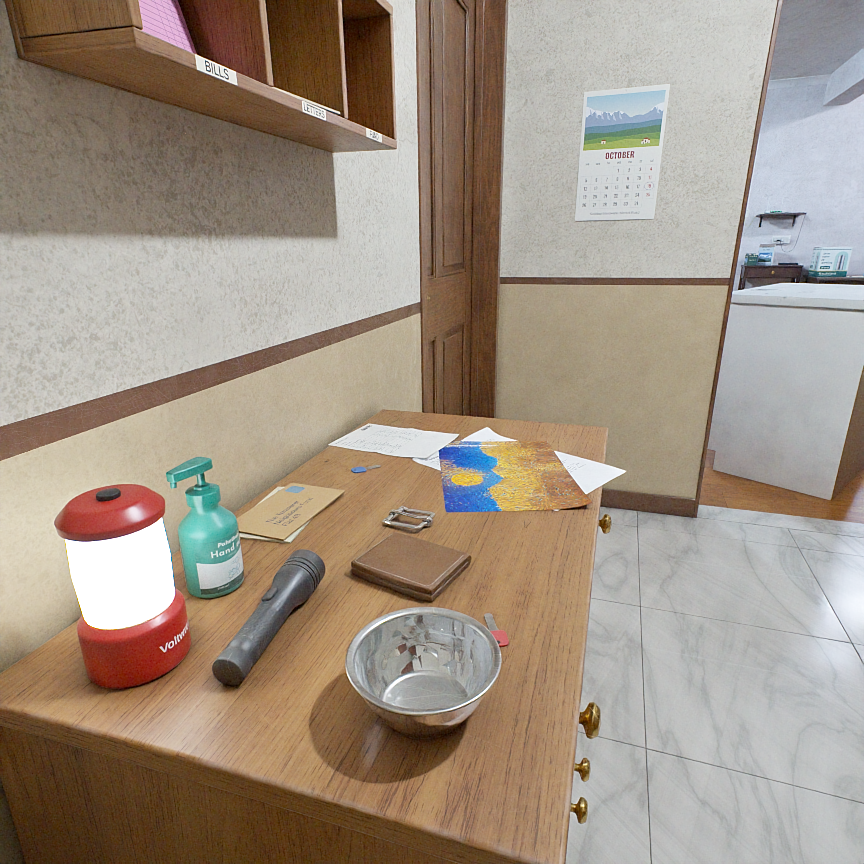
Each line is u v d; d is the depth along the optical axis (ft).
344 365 3.787
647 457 8.456
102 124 1.944
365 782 1.362
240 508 2.753
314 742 1.470
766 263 22.674
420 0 4.434
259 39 2.060
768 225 22.718
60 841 1.786
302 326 3.244
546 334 8.340
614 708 5.087
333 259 3.519
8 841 1.873
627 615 6.325
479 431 3.718
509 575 2.181
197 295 2.428
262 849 1.499
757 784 4.408
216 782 1.428
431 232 6.396
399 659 1.686
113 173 1.998
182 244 2.324
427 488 2.951
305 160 3.129
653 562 7.344
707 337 7.721
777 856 3.916
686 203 7.319
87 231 1.921
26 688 1.670
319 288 3.388
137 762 1.501
